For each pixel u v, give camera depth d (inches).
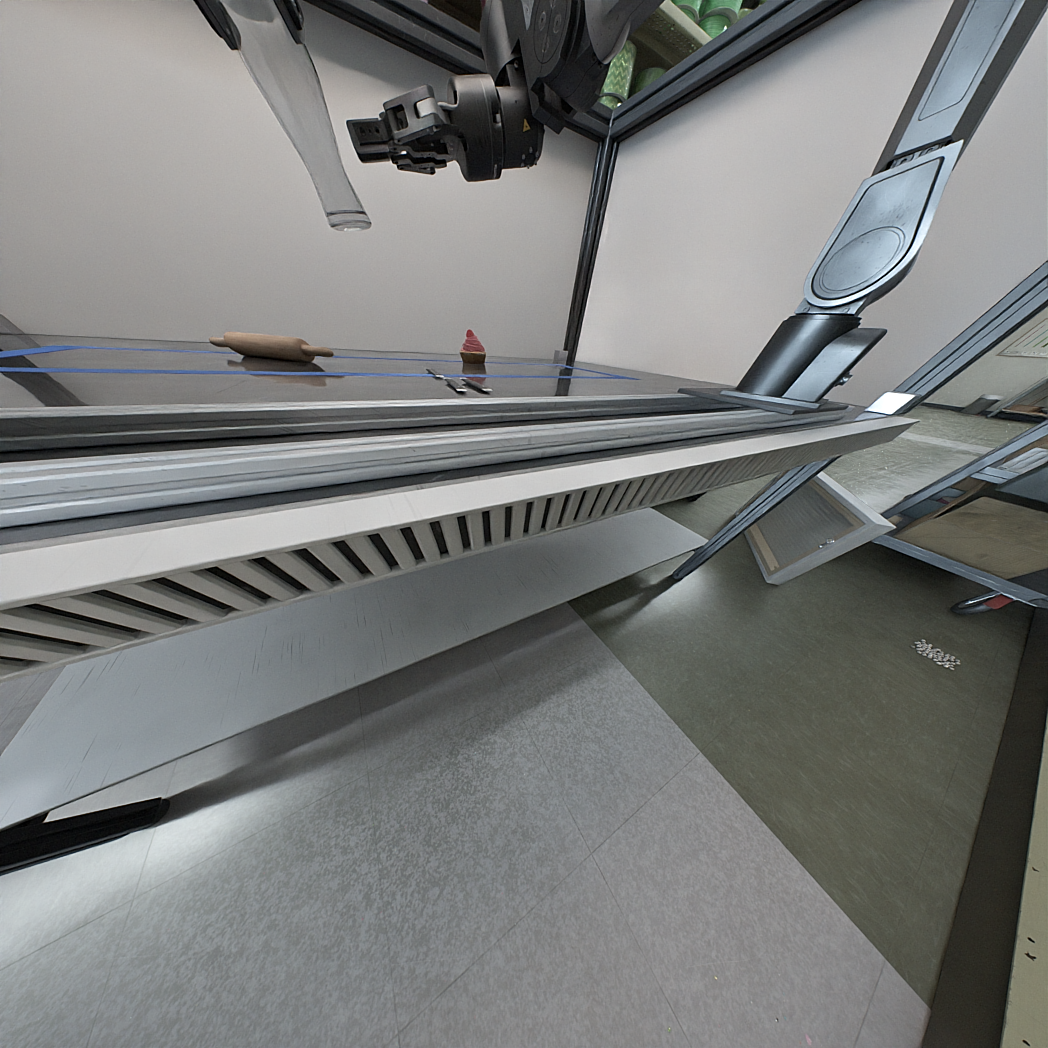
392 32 17.38
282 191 20.47
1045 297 12.47
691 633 30.67
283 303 24.73
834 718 24.36
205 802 17.60
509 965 13.75
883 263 7.88
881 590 38.76
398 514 4.31
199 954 13.43
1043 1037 10.83
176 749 13.94
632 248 27.81
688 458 7.52
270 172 19.69
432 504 4.62
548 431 6.03
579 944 14.36
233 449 4.07
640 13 9.17
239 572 3.58
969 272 14.35
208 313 23.34
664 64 37.93
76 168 16.88
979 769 21.95
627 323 31.34
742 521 27.57
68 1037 11.72
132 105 16.23
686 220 23.34
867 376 18.44
